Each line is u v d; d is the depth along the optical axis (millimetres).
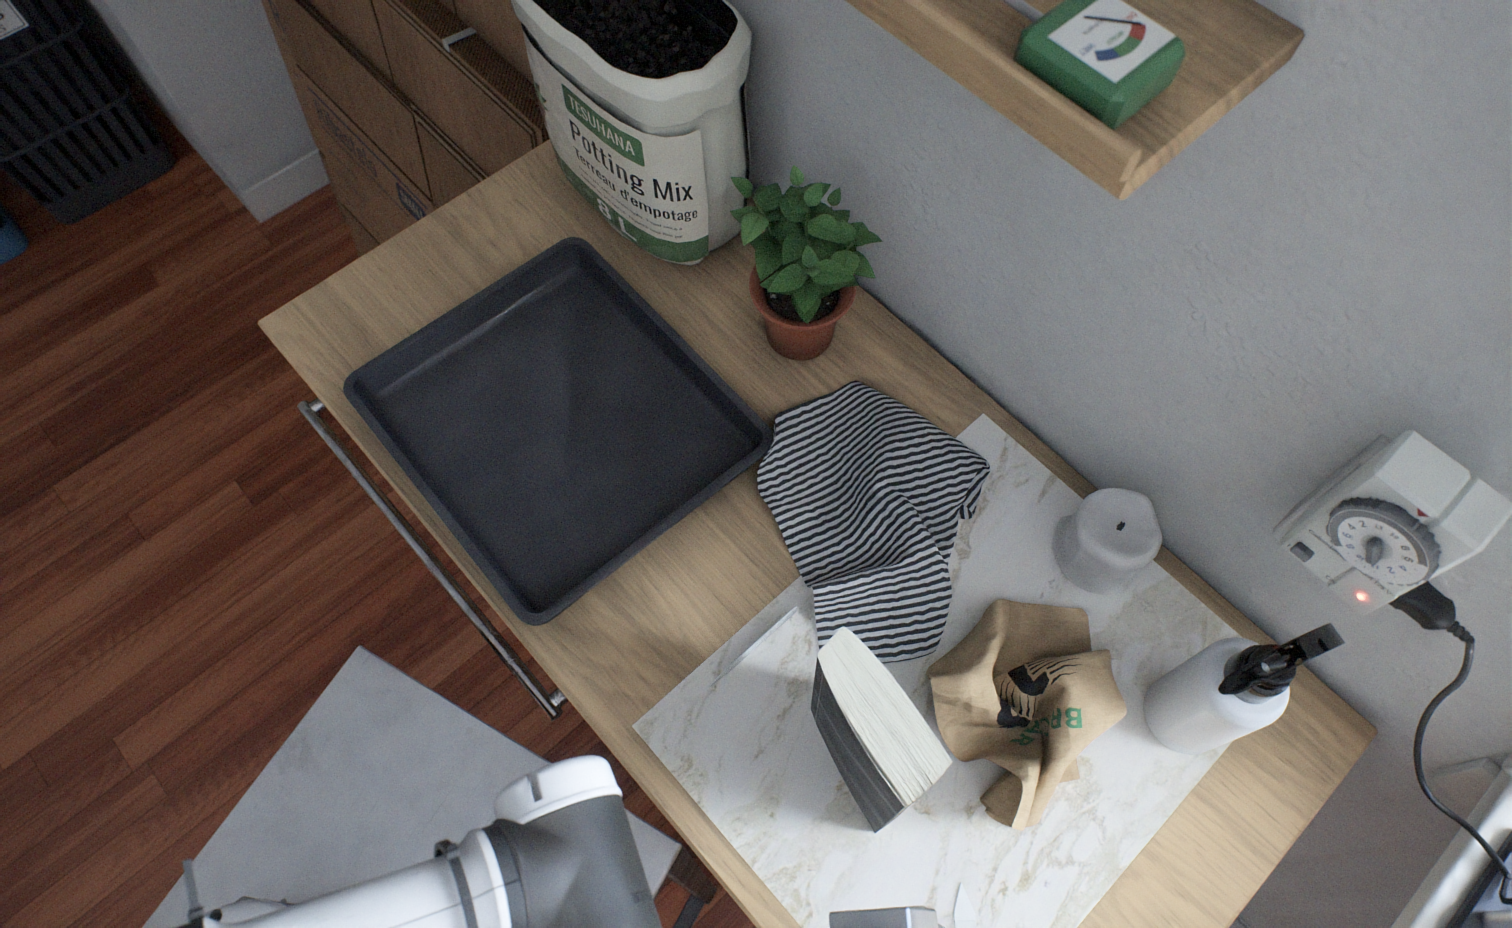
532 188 1036
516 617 827
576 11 869
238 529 1715
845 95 830
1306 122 532
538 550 850
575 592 801
